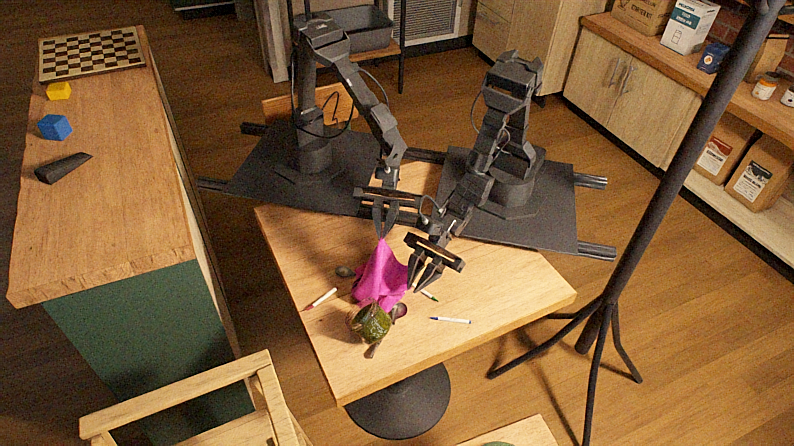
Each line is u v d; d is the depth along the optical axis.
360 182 1.393
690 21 2.346
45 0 4.194
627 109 2.673
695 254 2.302
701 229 2.424
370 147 1.514
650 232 1.245
